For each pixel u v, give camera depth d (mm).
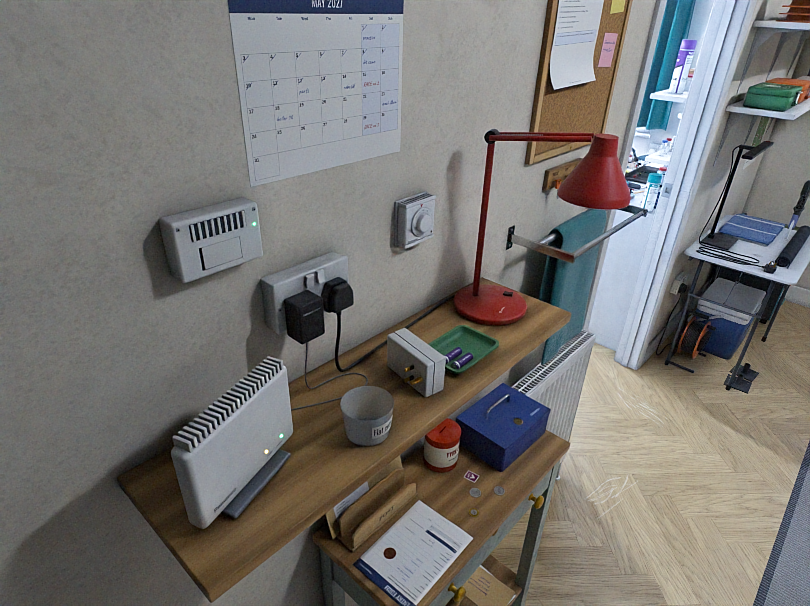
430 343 998
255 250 720
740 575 1926
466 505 1185
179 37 582
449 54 914
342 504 1101
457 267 1185
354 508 1092
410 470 1268
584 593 1849
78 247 583
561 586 1868
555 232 1336
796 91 2327
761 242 2807
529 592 1846
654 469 2354
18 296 556
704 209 2832
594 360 3061
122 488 724
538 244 1265
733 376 2811
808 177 3442
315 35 705
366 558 1065
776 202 3609
